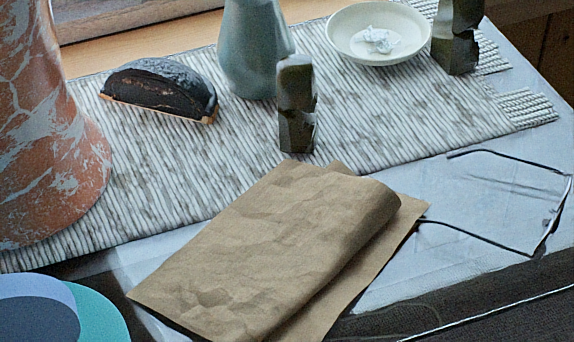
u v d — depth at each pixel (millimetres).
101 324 990
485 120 1212
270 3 1145
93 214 1128
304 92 1104
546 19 1568
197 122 1223
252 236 1085
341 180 1116
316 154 1181
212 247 1080
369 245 1086
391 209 1090
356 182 1099
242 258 1063
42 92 1010
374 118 1219
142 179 1162
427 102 1236
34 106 1009
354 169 1164
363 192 1084
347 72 1277
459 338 1888
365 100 1241
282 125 1148
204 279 1049
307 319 1021
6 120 991
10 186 1052
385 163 1169
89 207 1127
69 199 1104
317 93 1252
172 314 1024
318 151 1185
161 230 1110
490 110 1223
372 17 1329
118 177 1165
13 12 908
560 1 1529
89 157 1129
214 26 1417
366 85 1259
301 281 1034
